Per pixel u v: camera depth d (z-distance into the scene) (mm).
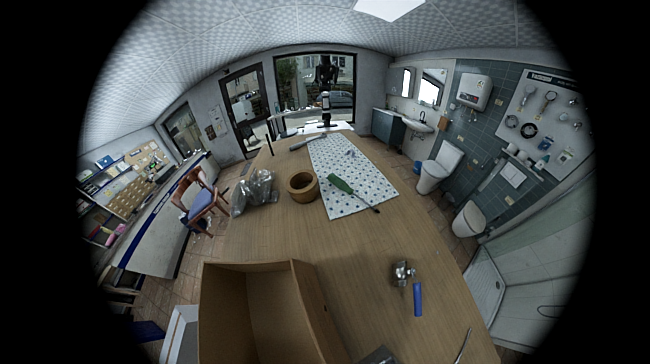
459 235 639
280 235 251
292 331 76
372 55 1273
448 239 800
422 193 1338
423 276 149
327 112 844
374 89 1913
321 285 167
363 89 1890
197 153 1041
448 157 1032
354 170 431
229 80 881
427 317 70
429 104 1137
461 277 103
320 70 371
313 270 183
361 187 367
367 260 208
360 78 1685
